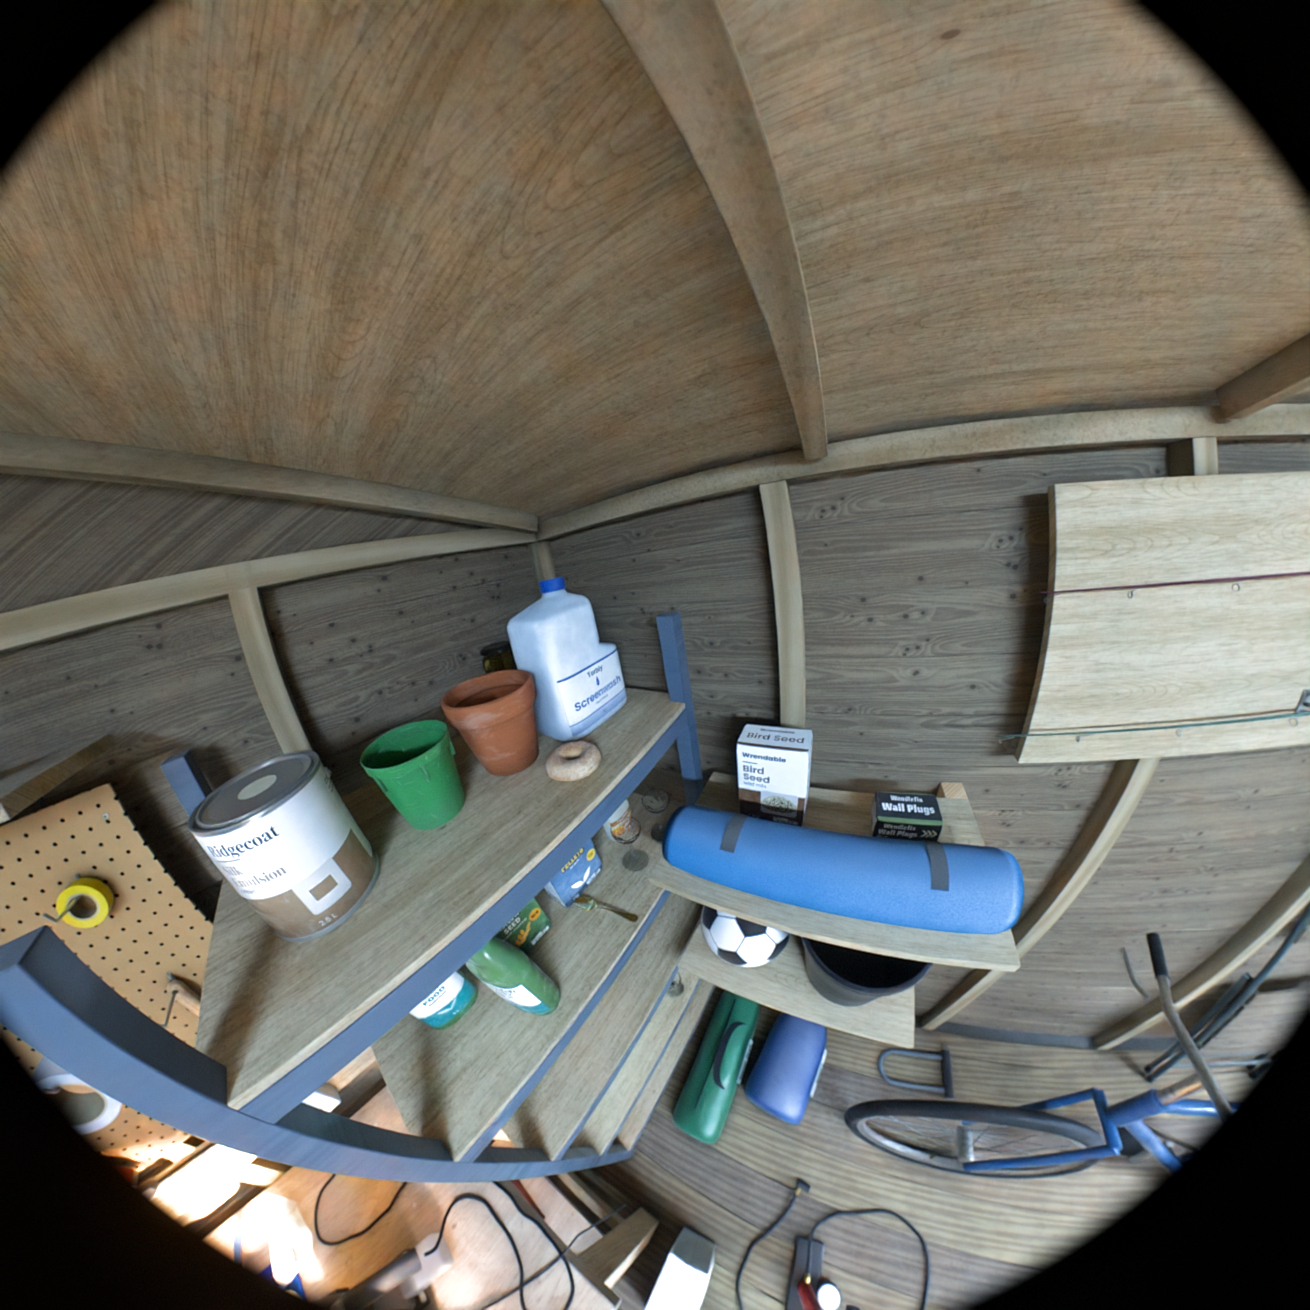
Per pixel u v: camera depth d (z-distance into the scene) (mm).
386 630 503
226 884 145
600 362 262
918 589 401
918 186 68
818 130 57
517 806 356
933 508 360
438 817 313
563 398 316
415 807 294
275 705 299
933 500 357
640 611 714
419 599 568
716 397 327
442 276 137
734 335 226
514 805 358
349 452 322
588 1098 229
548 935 399
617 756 450
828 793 498
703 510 576
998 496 296
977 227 75
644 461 503
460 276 142
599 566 750
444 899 210
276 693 303
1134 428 130
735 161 67
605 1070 285
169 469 159
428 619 580
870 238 111
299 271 89
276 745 309
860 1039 462
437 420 312
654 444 445
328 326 139
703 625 635
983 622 344
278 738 294
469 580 668
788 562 473
